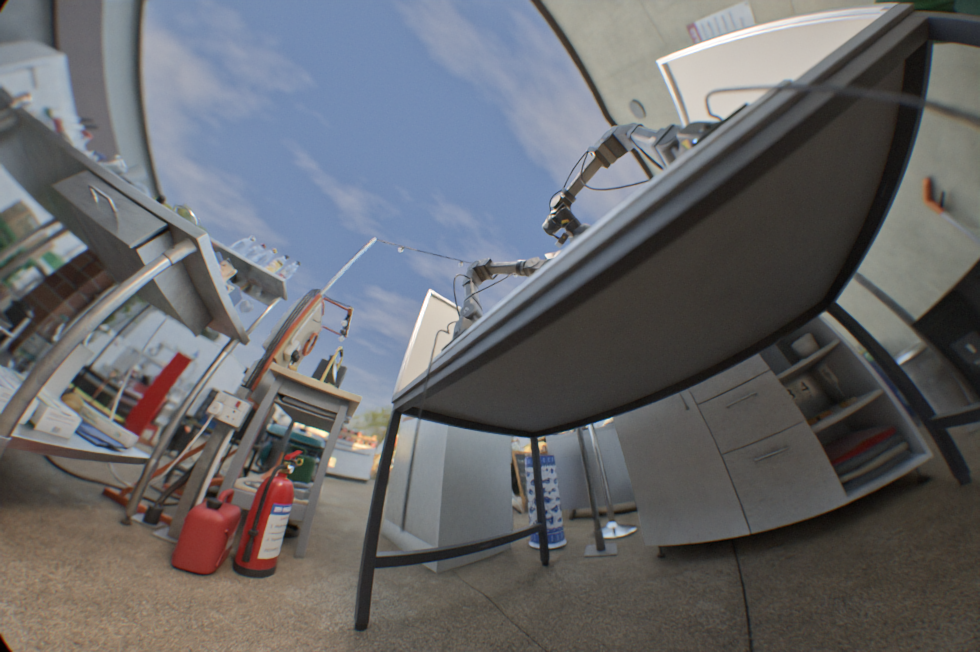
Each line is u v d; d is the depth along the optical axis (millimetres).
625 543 687
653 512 569
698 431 601
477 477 1028
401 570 535
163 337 1443
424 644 191
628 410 778
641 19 448
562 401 693
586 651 158
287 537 493
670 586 282
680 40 416
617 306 325
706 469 507
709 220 193
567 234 582
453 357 439
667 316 347
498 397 633
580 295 260
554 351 428
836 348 274
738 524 316
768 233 185
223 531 203
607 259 227
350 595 304
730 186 130
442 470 911
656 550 523
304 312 1006
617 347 427
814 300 292
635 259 214
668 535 473
